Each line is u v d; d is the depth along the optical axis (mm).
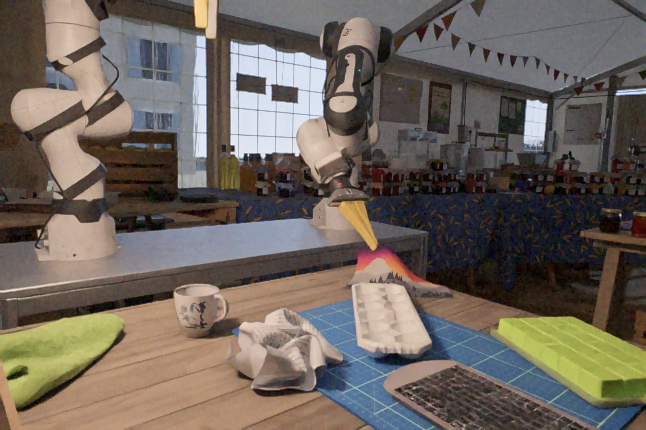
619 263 1812
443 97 6591
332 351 555
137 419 445
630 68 7693
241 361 518
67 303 878
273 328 559
